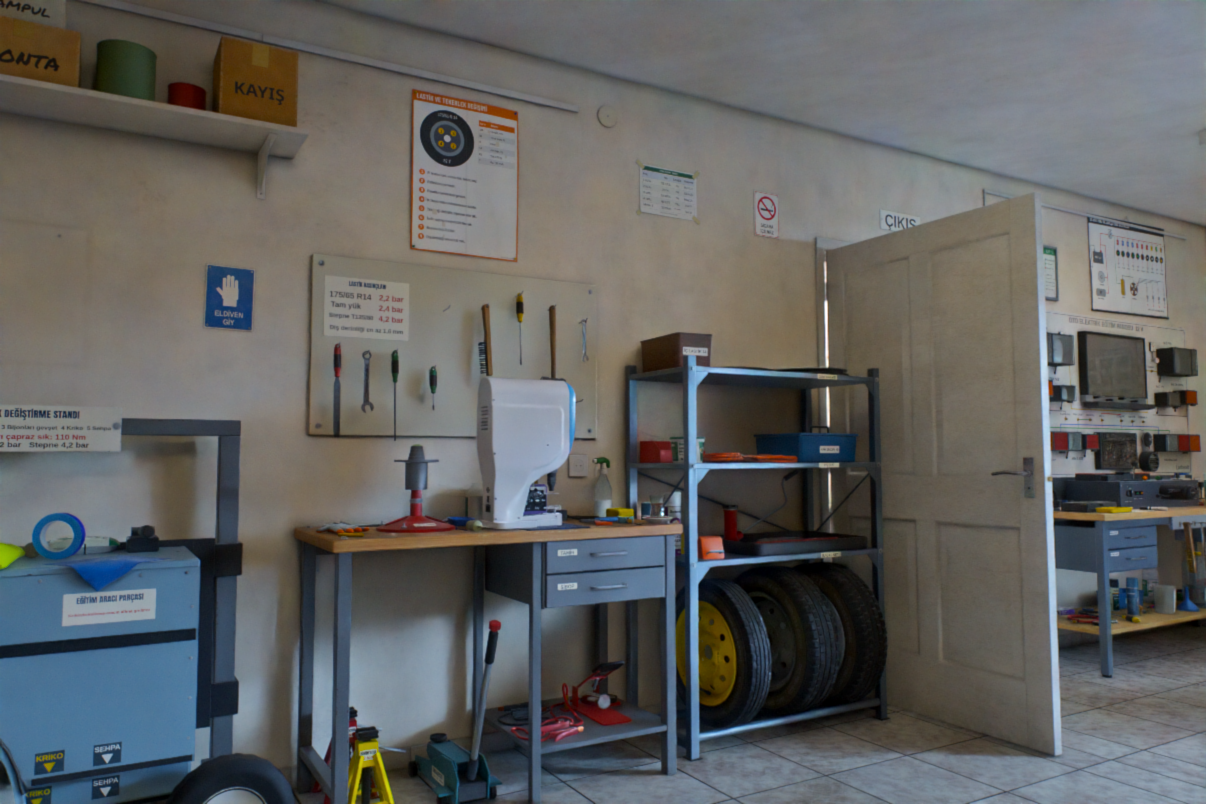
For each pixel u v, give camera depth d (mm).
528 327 3381
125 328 2703
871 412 3700
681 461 3286
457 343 3230
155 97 2785
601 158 3614
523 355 3363
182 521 2750
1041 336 3248
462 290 3253
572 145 3548
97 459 2645
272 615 2867
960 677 3489
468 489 3234
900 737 3374
